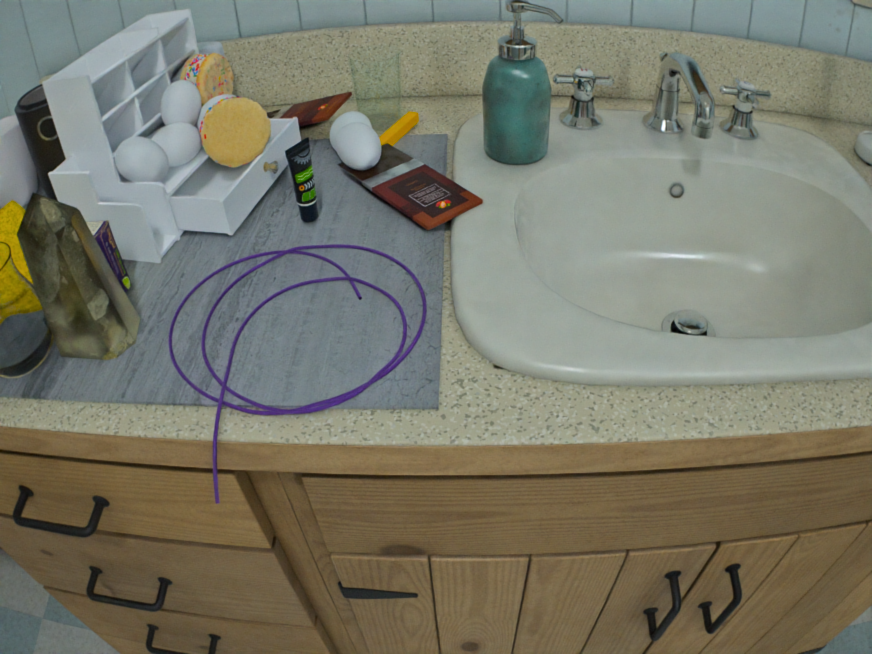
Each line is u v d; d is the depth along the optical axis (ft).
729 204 2.271
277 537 1.936
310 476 1.572
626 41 2.442
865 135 2.284
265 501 1.787
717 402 1.424
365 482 1.570
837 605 2.296
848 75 2.391
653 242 2.381
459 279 1.719
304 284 1.774
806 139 2.310
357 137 2.030
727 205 2.276
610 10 2.415
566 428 1.402
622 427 1.394
